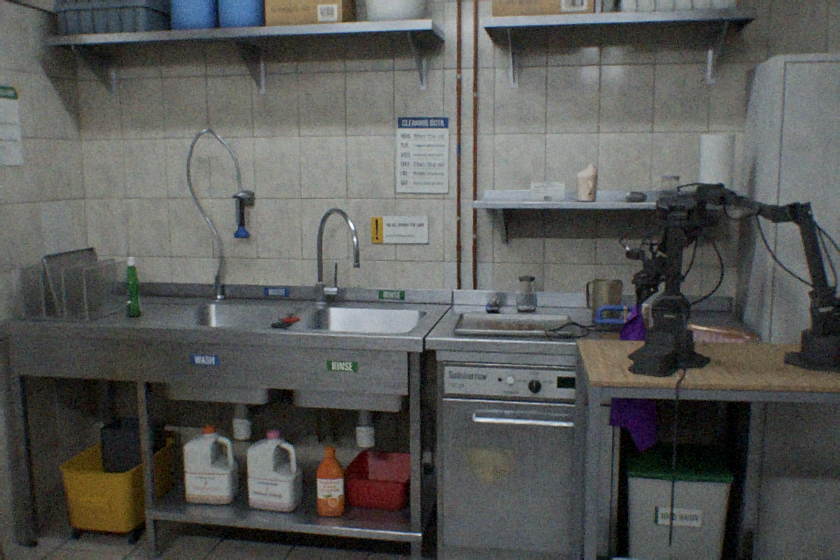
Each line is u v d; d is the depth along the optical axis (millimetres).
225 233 3365
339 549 3029
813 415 2584
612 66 2976
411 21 2795
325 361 2676
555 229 3103
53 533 3160
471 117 3101
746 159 2867
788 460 2620
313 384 2696
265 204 3312
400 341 2608
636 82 2968
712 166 2667
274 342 2692
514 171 3100
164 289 3436
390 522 2812
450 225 3178
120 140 3394
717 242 2996
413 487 2703
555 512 2602
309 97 3211
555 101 3033
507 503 2628
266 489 2897
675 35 2918
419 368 2638
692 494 2593
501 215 2921
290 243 3316
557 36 2997
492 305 2954
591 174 2750
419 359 2634
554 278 3131
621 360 2178
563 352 2512
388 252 3243
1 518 2985
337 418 3391
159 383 3527
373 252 3254
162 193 3393
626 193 3021
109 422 3533
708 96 2927
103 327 2808
